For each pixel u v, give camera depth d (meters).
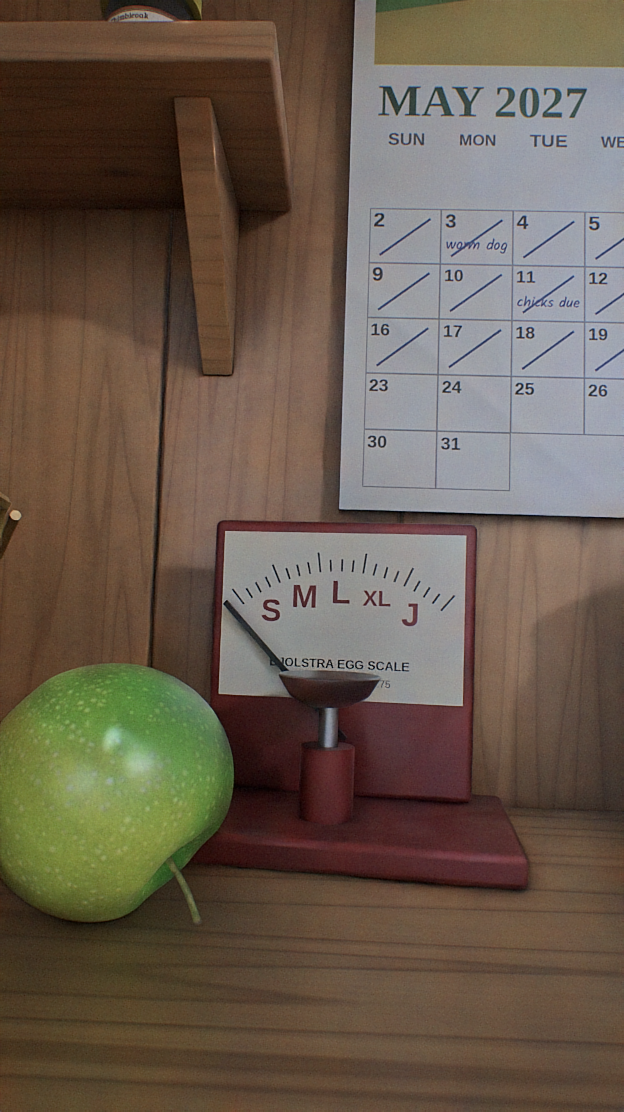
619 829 0.334
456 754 0.325
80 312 0.395
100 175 0.366
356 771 0.330
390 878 0.261
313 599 0.338
